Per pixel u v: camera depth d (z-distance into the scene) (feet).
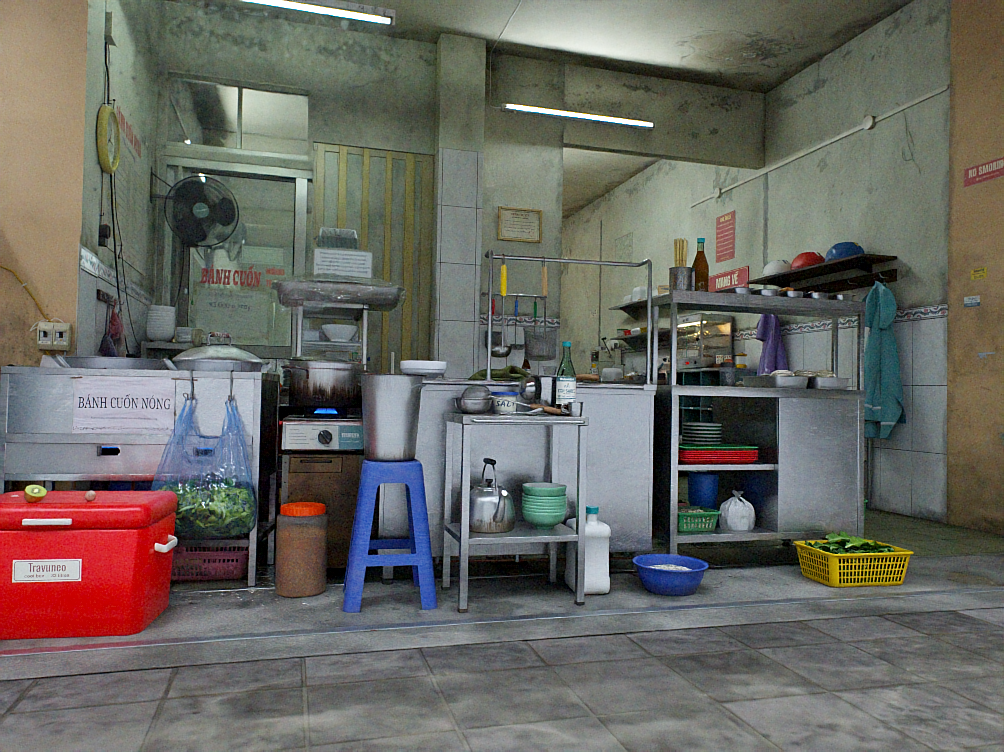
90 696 5.435
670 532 9.313
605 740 4.867
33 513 6.615
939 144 14.518
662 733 4.999
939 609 8.193
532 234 18.003
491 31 16.819
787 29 16.490
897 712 5.450
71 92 10.181
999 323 13.185
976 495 13.527
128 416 8.367
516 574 9.287
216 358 8.599
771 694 5.707
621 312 28.220
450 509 8.522
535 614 7.589
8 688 5.553
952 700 5.702
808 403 9.913
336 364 8.934
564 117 18.228
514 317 17.850
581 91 18.451
